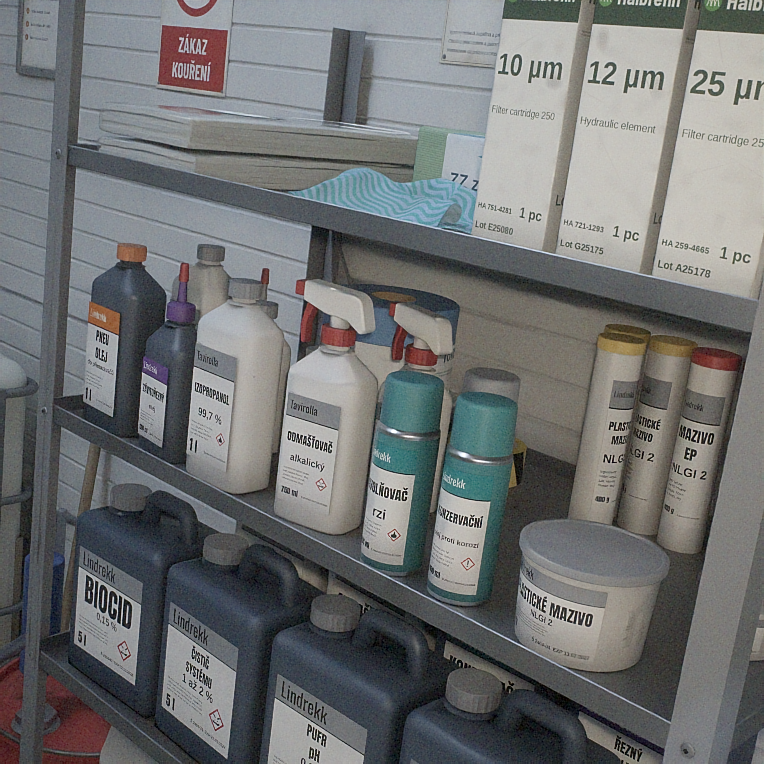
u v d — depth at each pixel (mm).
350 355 1212
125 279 1430
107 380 1456
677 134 909
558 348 1553
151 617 1445
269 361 1290
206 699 1365
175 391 1363
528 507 1397
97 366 1471
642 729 907
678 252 895
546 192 974
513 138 996
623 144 920
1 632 2493
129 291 1418
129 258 1437
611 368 1282
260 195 1168
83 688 1507
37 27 2390
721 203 868
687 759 878
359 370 1207
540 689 1371
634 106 910
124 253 1436
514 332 1603
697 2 880
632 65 908
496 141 1010
